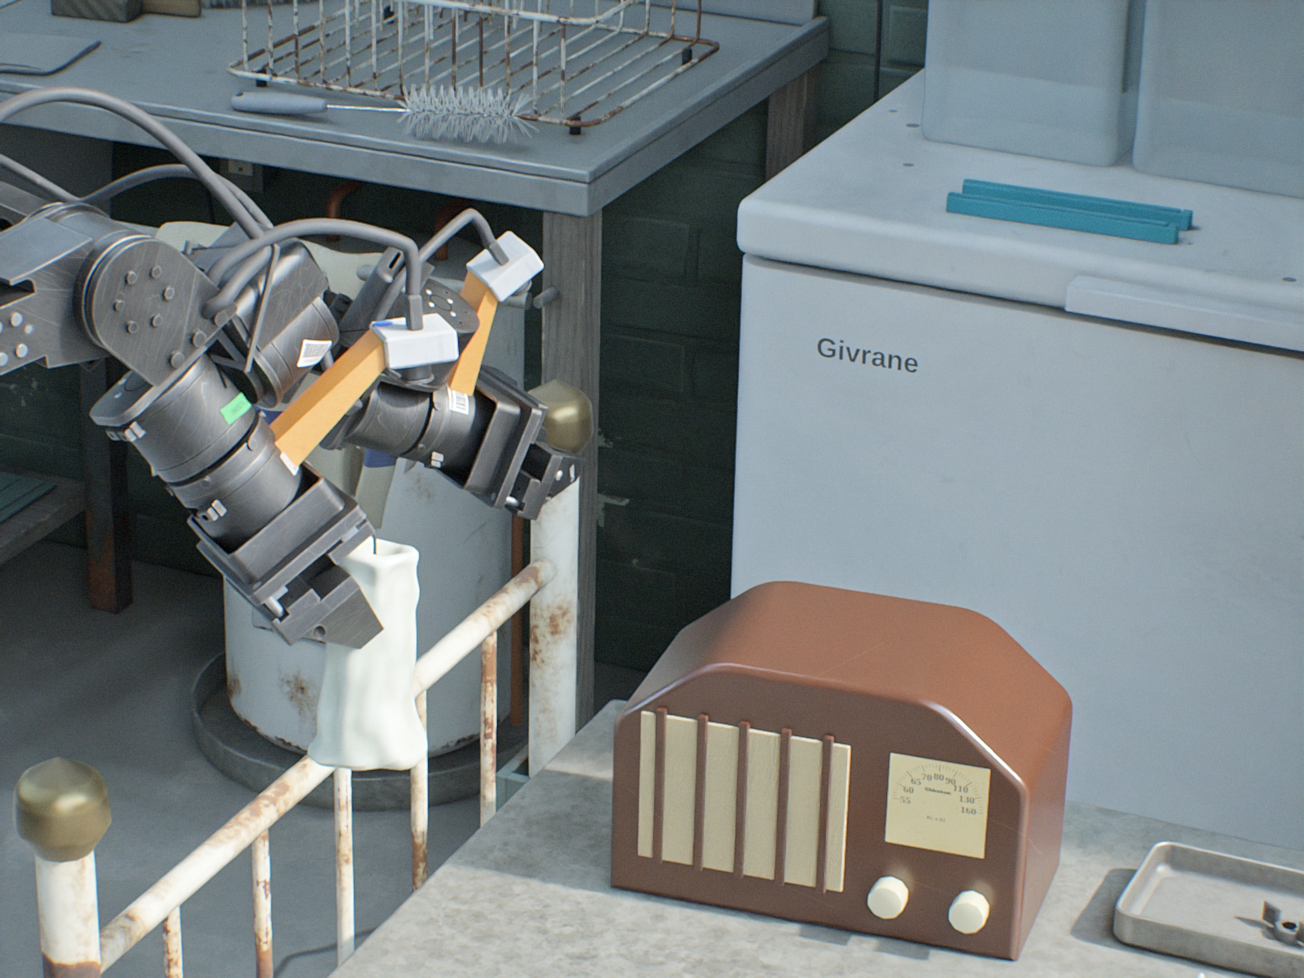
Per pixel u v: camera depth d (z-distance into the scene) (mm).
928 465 3148
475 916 2030
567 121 3262
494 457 2091
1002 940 1988
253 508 1608
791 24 3691
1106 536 3099
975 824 1962
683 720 1996
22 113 3395
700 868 2030
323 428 1623
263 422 1619
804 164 3226
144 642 4164
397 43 3588
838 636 2013
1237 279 2955
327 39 3598
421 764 2125
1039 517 3120
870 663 1981
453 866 2085
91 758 3880
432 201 3989
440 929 2015
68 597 4279
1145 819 2161
